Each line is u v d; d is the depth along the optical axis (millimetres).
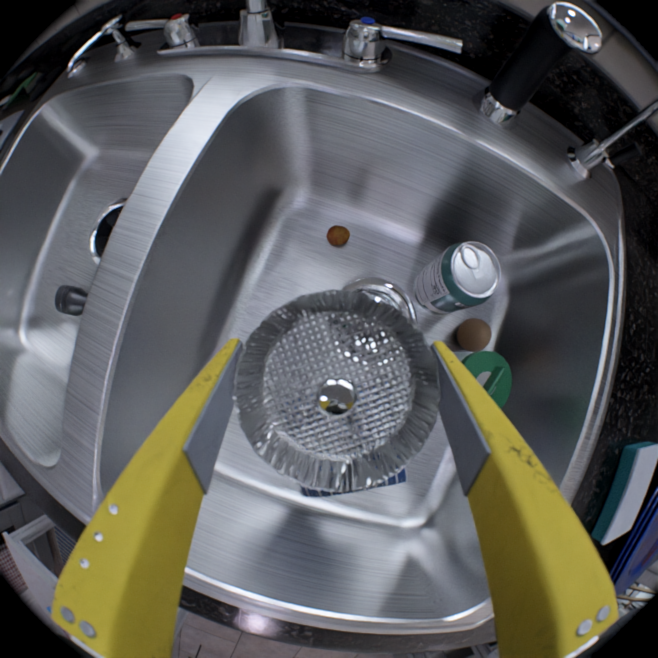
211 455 90
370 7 186
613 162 171
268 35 182
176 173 192
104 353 181
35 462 168
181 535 62
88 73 197
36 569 308
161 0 156
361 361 139
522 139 211
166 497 59
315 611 176
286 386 139
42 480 164
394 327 132
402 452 121
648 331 210
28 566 289
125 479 58
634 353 207
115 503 50
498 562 54
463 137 209
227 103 198
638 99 115
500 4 121
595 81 140
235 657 940
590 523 192
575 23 54
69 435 173
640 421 203
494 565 56
